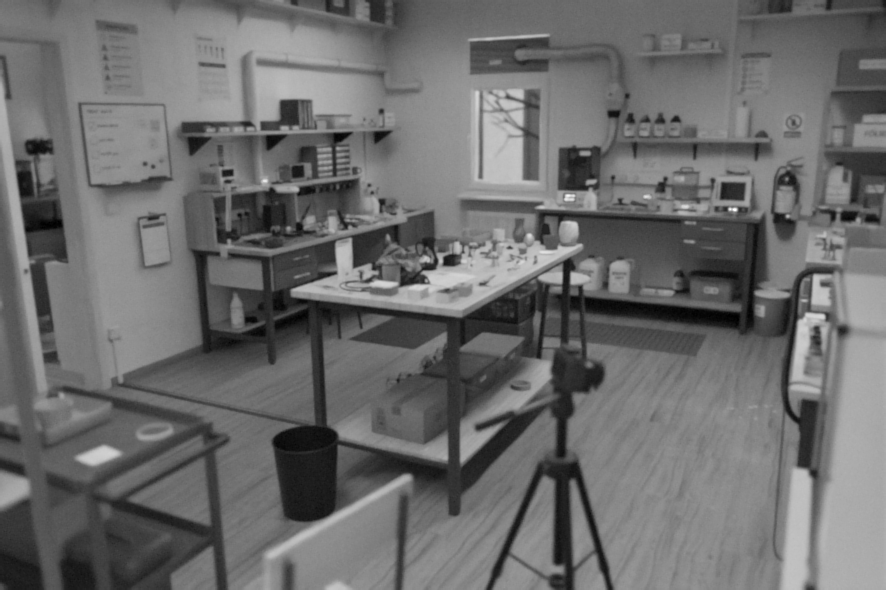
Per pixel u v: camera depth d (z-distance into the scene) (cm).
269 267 478.4
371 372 475.4
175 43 473.3
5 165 291.8
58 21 400.4
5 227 136.1
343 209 648.8
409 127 702.4
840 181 516.6
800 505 163.0
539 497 316.6
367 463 349.6
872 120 502.5
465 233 430.8
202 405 423.1
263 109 553.7
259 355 512.2
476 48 657.2
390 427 325.1
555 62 626.1
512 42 641.3
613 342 531.7
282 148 577.7
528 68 639.9
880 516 124.4
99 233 436.7
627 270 595.8
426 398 327.6
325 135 626.1
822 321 282.2
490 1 640.1
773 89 556.3
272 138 556.1
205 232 489.1
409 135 704.3
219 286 530.5
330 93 626.6
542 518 300.0
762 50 554.0
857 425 122.9
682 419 396.5
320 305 311.2
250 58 524.4
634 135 598.7
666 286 624.9
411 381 349.0
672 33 579.7
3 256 136.3
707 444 366.0
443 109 682.4
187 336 507.6
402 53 688.9
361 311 302.2
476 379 397.0
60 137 414.6
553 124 638.6
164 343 489.8
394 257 318.3
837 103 539.5
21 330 140.9
